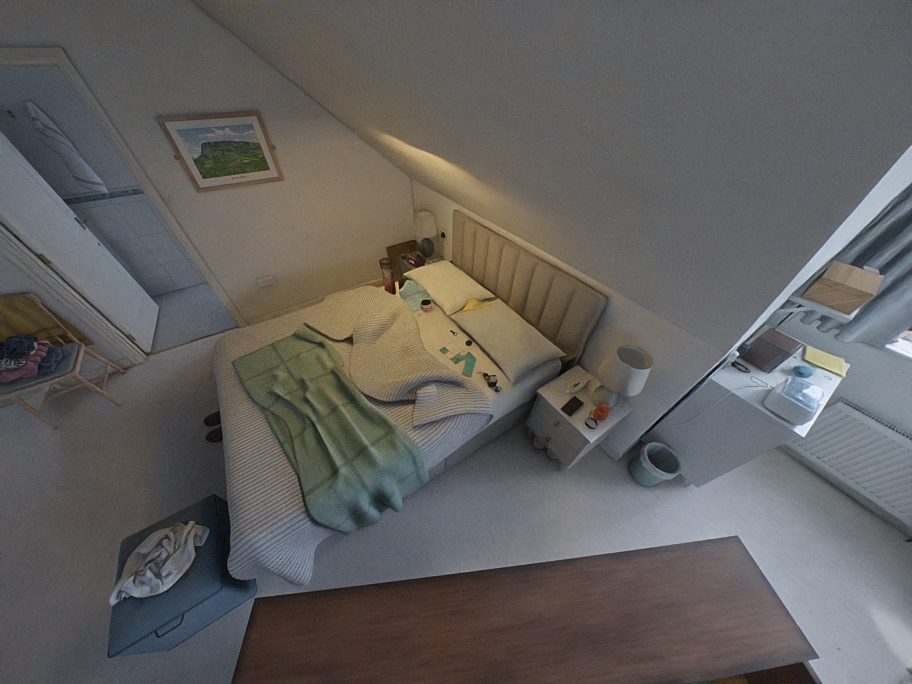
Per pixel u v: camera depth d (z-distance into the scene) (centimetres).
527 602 73.6
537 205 104.0
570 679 64.3
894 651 136.3
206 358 266.2
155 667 130.4
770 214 38.8
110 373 251.9
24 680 126.3
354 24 65.7
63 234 221.0
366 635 68.9
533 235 159.8
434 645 67.9
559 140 55.9
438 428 150.9
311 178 248.0
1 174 187.4
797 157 29.6
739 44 24.2
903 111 21.3
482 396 160.5
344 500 128.0
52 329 207.1
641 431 175.9
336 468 131.8
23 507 175.8
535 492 187.5
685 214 51.5
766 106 27.2
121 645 108.8
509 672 65.0
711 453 165.1
